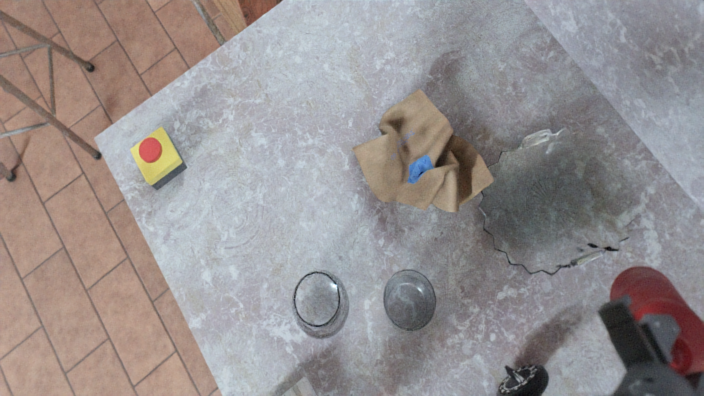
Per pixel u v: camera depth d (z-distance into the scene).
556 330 1.018
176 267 1.106
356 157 1.076
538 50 1.159
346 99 1.168
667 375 0.532
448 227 1.081
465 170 1.093
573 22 1.087
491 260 1.058
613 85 1.081
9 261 1.950
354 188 1.116
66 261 1.933
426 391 1.009
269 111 1.176
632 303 0.694
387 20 1.207
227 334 1.064
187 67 2.087
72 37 2.160
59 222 1.972
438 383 1.011
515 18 1.182
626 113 1.090
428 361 1.022
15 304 1.910
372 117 1.152
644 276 0.765
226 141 1.166
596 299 1.026
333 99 1.170
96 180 2.000
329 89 1.177
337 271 1.077
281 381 1.034
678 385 0.526
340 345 1.042
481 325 1.030
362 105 1.161
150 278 1.892
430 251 1.072
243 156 1.154
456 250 1.068
